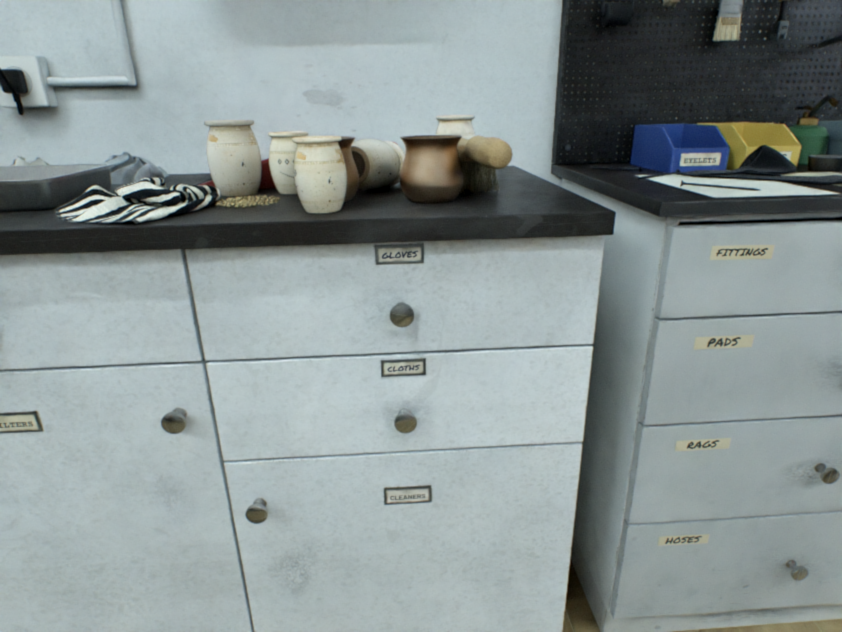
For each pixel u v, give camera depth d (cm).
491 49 103.5
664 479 83.6
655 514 86.1
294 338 67.0
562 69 102.8
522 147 110.5
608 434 92.4
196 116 104.4
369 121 106.7
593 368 98.2
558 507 79.5
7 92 95.8
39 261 61.6
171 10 97.7
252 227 59.7
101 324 64.8
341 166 62.4
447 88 105.5
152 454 71.7
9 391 67.1
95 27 97.9
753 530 88.7
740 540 89.3
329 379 69.4
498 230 61.7
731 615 104.8
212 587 80.7
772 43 103.6
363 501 76.8
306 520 77.4
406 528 79.1
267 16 99.0
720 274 71.7
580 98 104.9
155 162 106.9
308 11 99.2
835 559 92.4
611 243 88.0
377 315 66.7
